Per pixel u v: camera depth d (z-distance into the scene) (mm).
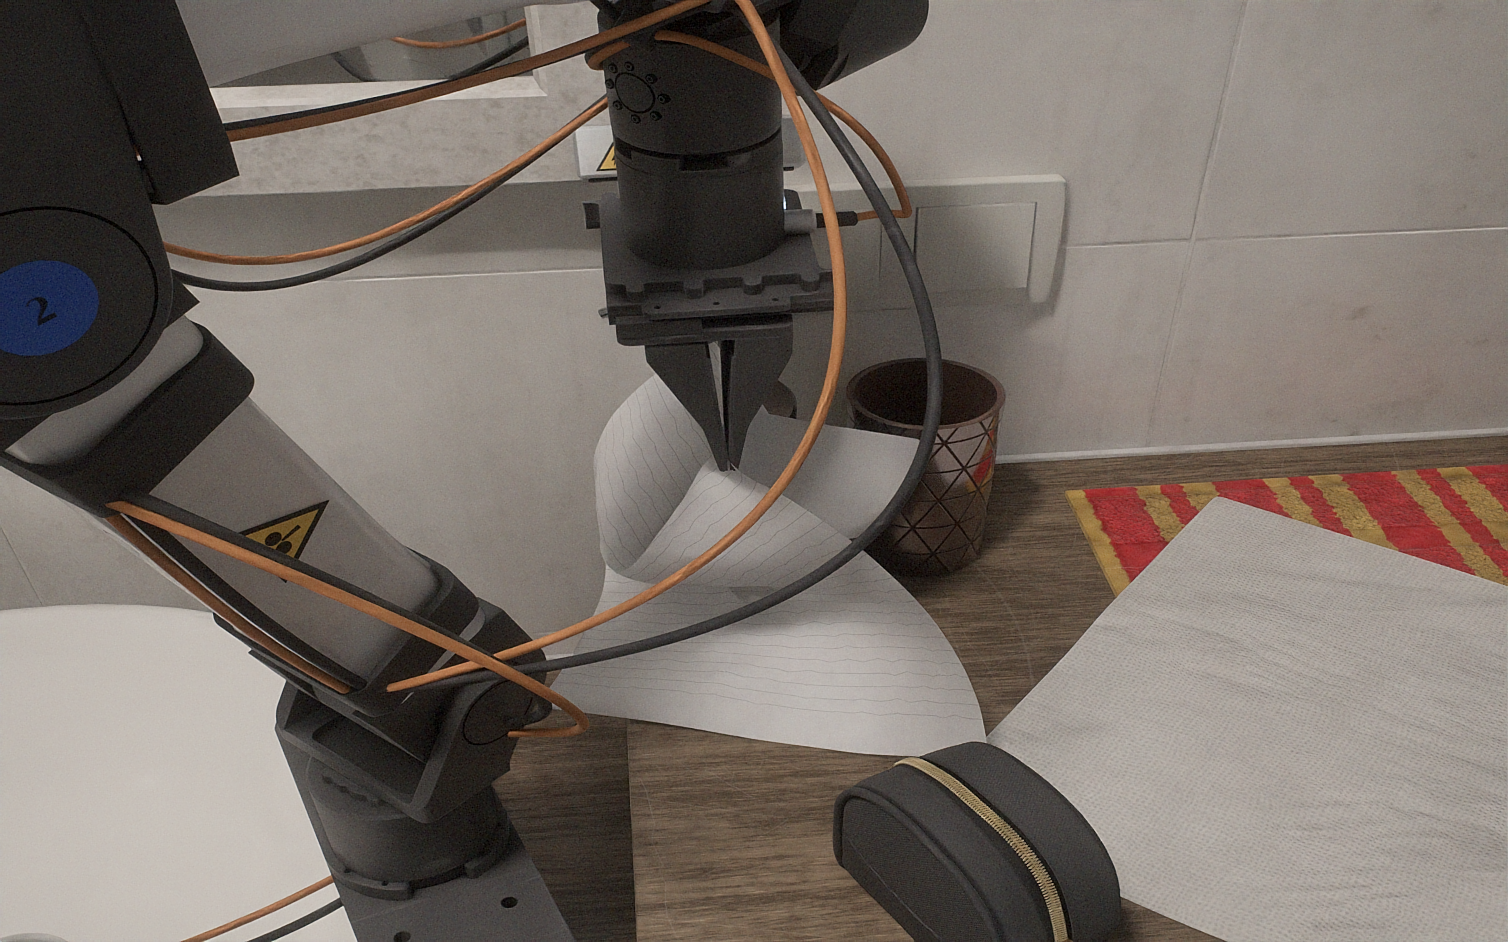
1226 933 577
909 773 553
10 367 328
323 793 562
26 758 799
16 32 295
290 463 432
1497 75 712
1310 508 809
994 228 734
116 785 798
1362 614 733
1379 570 762
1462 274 795
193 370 377
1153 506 811
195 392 380
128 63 313
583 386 794
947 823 525
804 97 450
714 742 669
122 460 369
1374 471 844
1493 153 742
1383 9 682
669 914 590
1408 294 801
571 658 471
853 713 671
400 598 492
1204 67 695
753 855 615
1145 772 649
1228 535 787
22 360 329
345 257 725
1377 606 738
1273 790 637
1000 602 750
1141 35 680
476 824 584
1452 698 683
